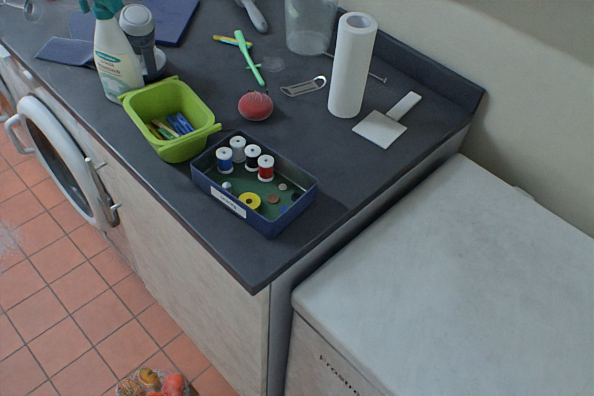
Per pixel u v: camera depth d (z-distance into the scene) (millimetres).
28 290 1694
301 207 828
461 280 838
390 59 1119
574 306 819
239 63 1103
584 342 780
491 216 930
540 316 804
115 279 1739
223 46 1140
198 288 1089
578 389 732
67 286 1712
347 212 855
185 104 941
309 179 847
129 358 1567
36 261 1767
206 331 1275
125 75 924
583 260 878
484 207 943
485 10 911
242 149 885
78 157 1290
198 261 969
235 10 1239
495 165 1083
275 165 892
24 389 1490
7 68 1449
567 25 821
